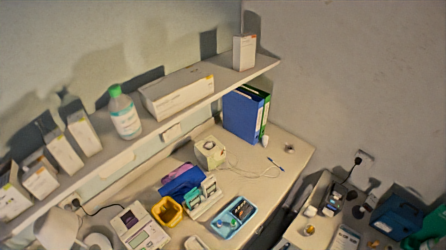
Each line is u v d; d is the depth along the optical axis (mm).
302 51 845
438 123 447
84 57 513
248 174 961
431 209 552
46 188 348
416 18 362
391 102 615
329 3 611
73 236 425
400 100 575
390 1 413
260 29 946
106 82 625
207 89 660
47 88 450
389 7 430
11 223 262
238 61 792
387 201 691
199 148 938
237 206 807
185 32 783
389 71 565
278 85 1068
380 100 656
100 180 786
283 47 911
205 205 813
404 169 663
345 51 683
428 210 570
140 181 932
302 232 811
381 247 649
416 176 610
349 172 963
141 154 929
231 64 886
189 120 1093
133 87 728
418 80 471
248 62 821
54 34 392
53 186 367
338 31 657
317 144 1063
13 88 344
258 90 1000
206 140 978
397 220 600
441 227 430
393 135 664
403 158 653
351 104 784
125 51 625
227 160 970
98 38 520
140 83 745
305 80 920
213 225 757
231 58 947
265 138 1099
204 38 880
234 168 993
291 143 1113
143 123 572
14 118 377
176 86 587
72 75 507
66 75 489
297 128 1123
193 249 677
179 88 576
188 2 706
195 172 974
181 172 976
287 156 1039
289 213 1637
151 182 929
